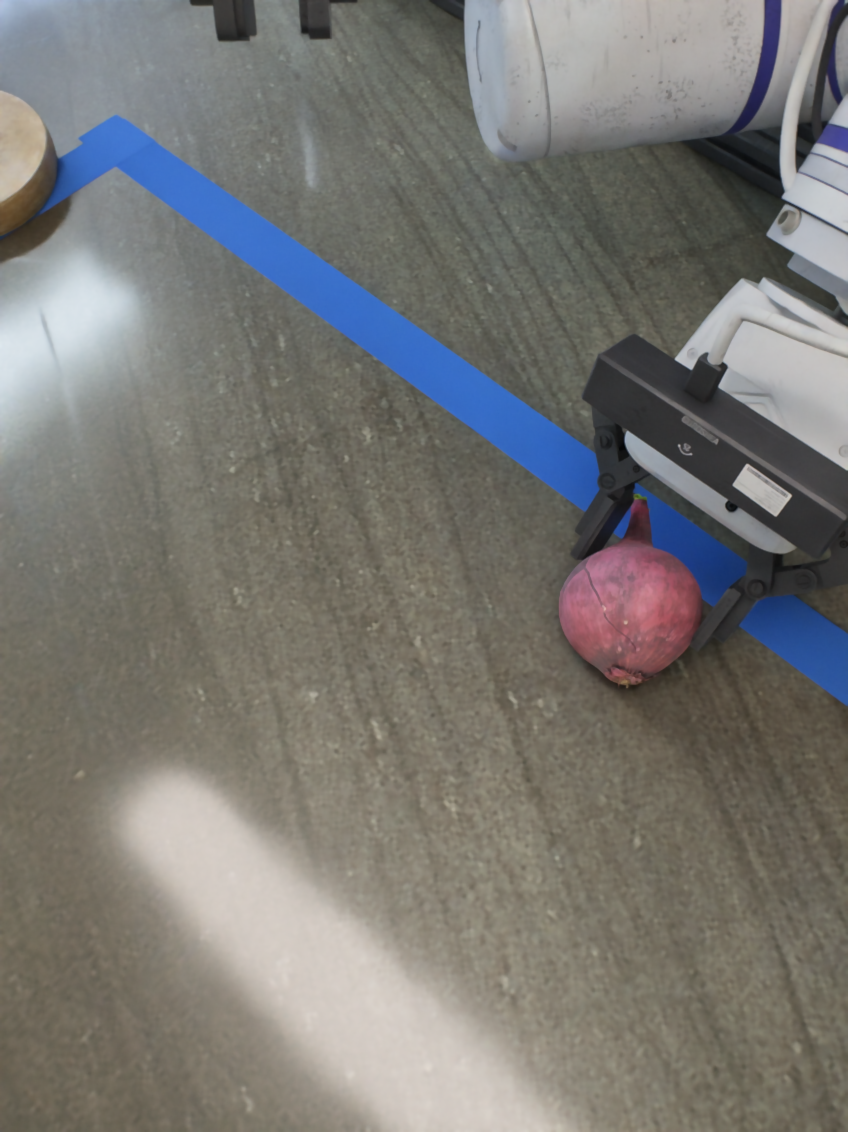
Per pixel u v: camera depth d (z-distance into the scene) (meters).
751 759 0.490
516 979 0.440
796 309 0.399
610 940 0.449
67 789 0.479
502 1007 0.435
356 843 0.468
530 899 0.457
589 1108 0.416
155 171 0.690
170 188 0.682
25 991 0.435
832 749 0.493
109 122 0.715
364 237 0.661
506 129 0.432
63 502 0.558
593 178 0.692
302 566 0.540
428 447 0.579
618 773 0.486
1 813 0.473
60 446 0.576
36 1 0.785
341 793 0.480
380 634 0.521
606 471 0.483
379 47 0.760
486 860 0.465
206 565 0.540
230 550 0.544
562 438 0.583
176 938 0.447
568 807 0.478
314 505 0.559
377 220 0.669
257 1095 0.417
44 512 0.555
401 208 0.675
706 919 0.453
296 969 0.441
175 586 0.533
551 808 0.478
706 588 0.536
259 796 0.479
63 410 0.589
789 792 0.483
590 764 0.488
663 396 0.388
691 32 0.408
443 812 0.476
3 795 0.477
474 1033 0.429
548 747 0.492
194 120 0.717
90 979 0.438
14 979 0.437
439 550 0.546
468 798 0.479
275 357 0.610
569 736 0.495
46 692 0.503
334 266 0.648
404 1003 0.435
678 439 0.392
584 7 0.398
